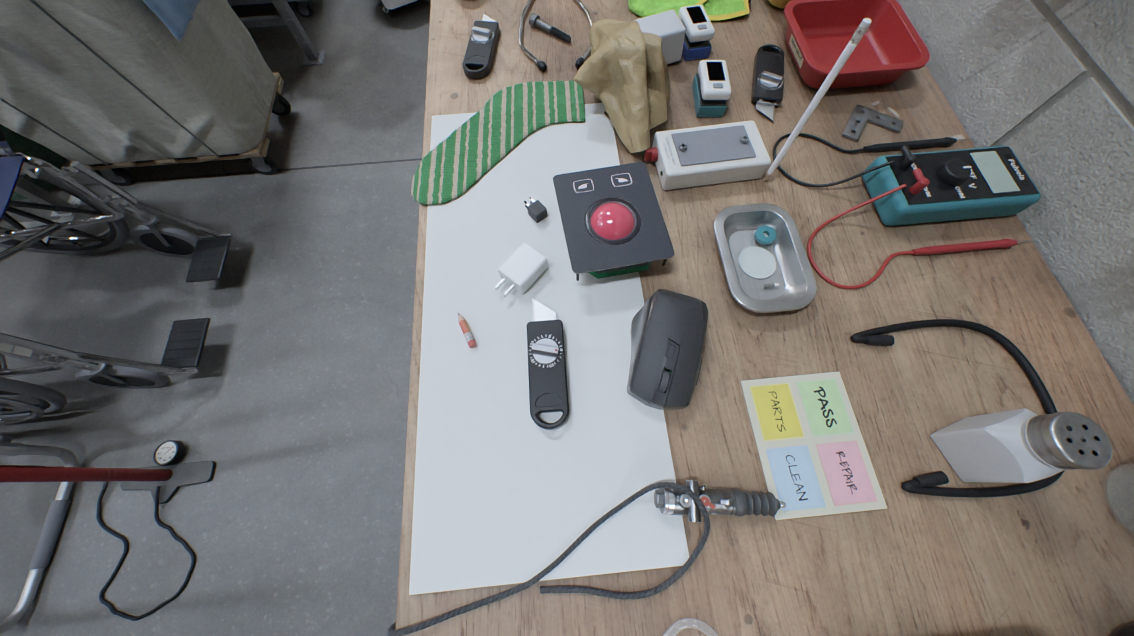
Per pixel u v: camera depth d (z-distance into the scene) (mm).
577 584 343
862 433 387
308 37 1830
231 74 1372
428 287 445
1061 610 333
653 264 457
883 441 384
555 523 357
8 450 1070
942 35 578
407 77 1850
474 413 394
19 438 1266
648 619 333
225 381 1327
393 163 1663
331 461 1231
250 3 1895
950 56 569
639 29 454
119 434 1267
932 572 344
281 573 1123
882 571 345
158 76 1183
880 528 357
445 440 384
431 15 624
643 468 373
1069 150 450
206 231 1372
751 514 348
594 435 385
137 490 1206
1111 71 412
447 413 394
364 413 1284
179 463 1233
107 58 1121
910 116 537
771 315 433
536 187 495
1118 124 410
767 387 402
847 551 350
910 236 468
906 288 443
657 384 376
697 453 381
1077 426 296
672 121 538
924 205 442
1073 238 453
